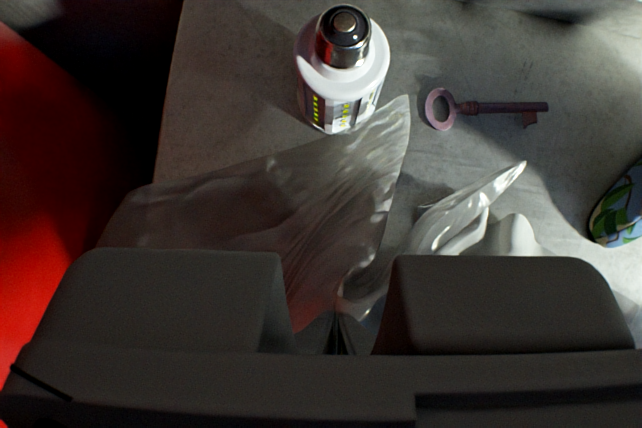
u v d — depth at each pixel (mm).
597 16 322
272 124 329
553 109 334
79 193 305
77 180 305
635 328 322
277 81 332
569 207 328
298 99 322
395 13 337
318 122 321
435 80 334
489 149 331
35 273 245
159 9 415
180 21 335
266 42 334
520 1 324
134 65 562
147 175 468
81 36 482
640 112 335
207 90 331
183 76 331
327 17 226
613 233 304
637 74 338
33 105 269
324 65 248
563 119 333
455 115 326
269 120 330
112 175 371
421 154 329
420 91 333
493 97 334
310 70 254
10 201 224
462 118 332
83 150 327
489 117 332
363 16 227
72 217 291
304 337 108
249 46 334
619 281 325
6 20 444
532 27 339
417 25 337
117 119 466
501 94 334
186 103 330
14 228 226
